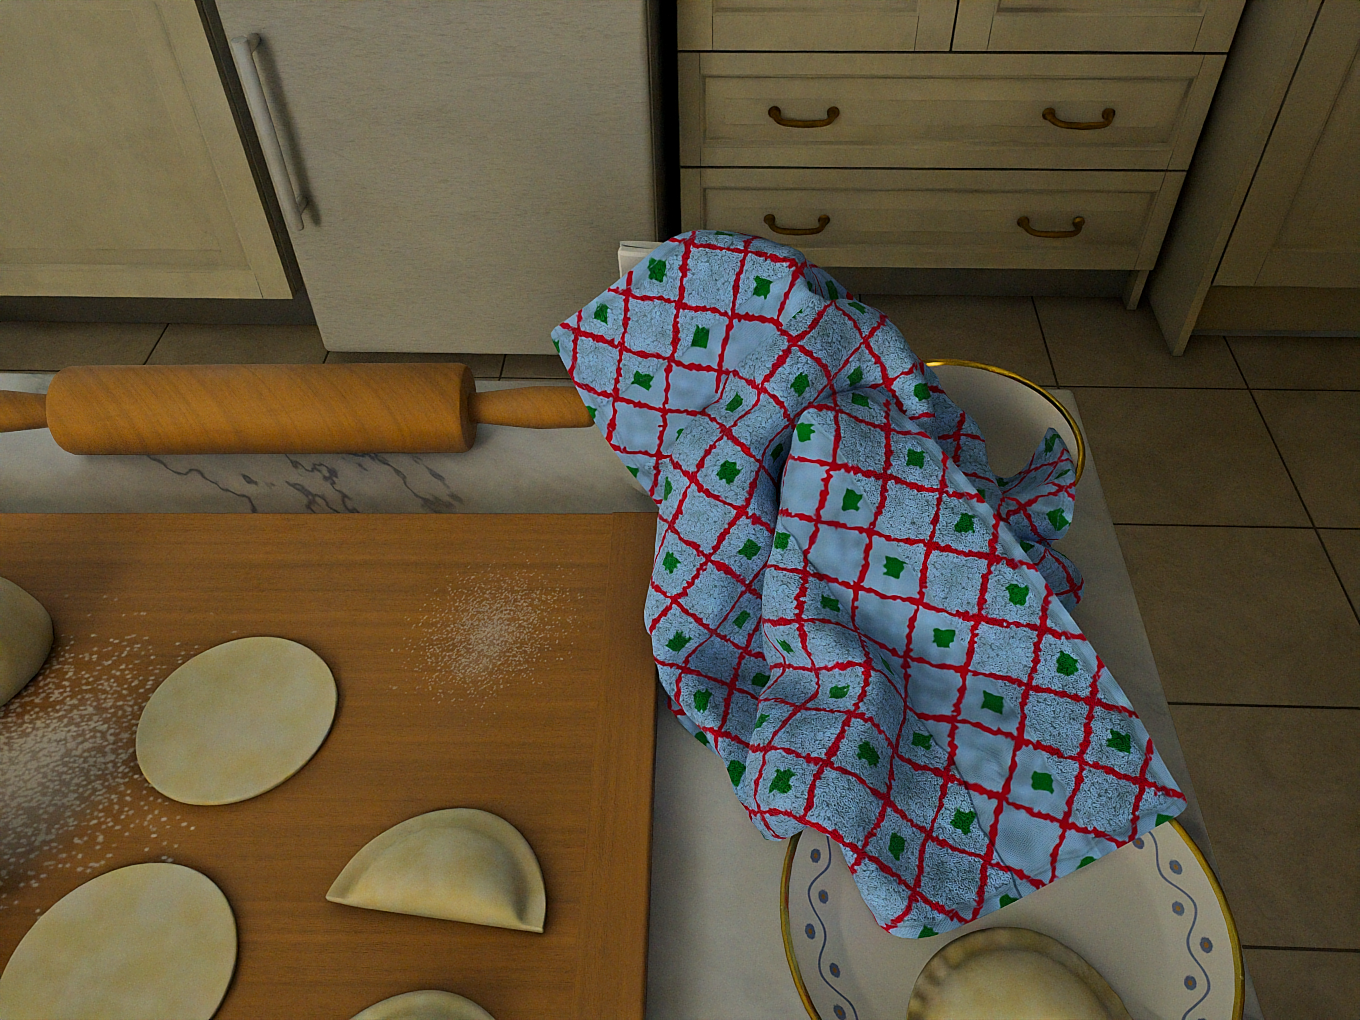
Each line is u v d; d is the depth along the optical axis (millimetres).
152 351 2051
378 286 1862
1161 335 2038
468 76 1589
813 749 507
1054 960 479
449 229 1775
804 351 566
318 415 686
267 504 696
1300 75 1617
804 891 502
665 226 2041
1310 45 1585
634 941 484
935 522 562
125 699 575
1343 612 1591
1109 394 1926
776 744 518
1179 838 514
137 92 1708
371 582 627
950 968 482
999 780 523
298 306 2066
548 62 1569
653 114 1696
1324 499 1746
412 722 563
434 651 593
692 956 497
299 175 1716
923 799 511
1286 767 1421
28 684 582
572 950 482
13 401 706
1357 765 1421
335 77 1598
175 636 603
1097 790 519
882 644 562
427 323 1914
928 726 539
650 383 615
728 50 1752
